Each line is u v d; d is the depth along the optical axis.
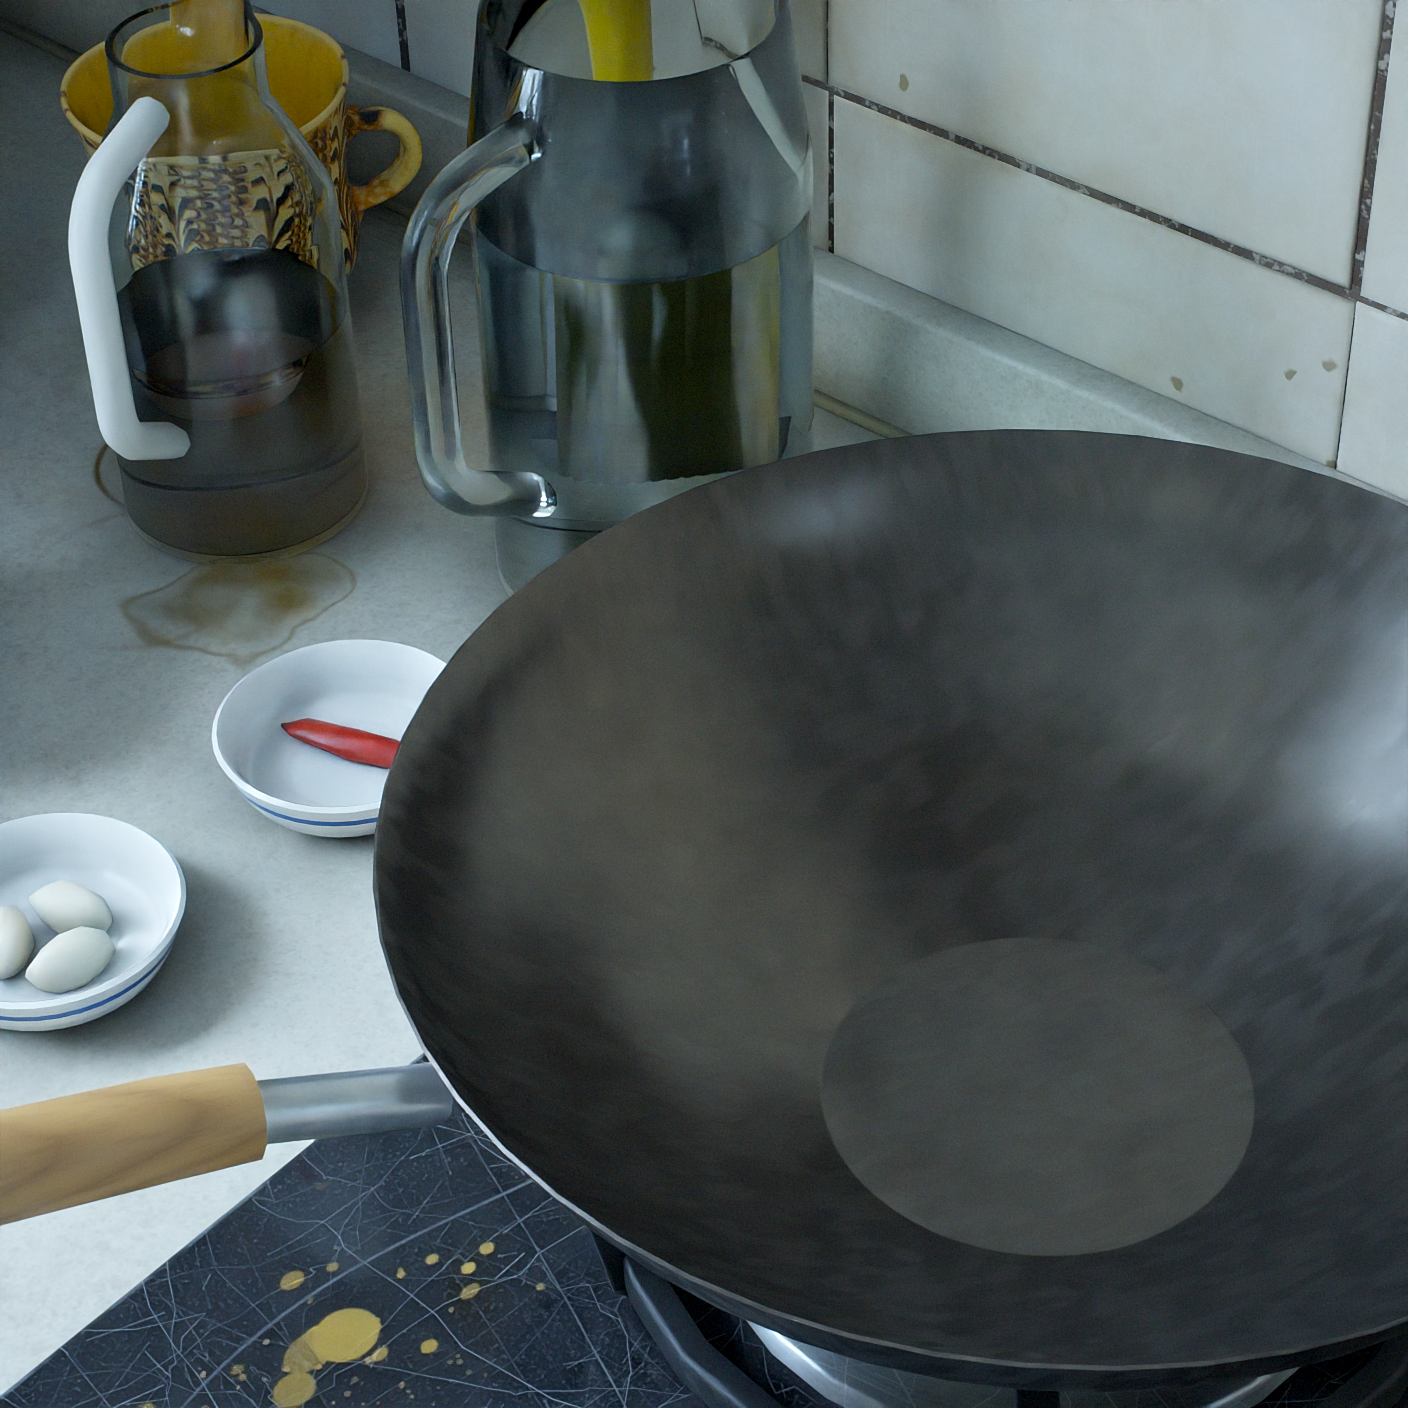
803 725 0.891
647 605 0.878
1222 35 0.974
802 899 0.873
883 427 1.132
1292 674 0.884
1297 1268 0.766
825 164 1.115
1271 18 0.959
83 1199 0.694
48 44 1.352
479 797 0.827
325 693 1.022
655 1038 0.824
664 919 0.852
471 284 1.213
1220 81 0.984
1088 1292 0.774
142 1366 0.827
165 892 0.947
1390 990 0.835
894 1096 0.837
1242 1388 0.808
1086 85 1.019
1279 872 0.870
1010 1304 0.767
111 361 0.996
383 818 0.786
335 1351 0.828
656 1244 0.731
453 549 1.091
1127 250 1.043
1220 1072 0.840
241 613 1.068
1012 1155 0.821
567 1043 0.800
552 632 0.858
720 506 0.887
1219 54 0.979
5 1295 0.854
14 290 1.217
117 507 1.114
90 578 1.084
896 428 1.131
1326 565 0.884
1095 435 0.899
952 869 0.886
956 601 0.904
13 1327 0.846
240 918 0.960
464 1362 0.825
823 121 1.104
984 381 1.091
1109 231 1.044
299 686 1.019
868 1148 0.823
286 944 0.951
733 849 0.872
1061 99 1.029
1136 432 1.057
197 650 1.054
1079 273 1.062
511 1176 0.872
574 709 0.860
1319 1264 0.764
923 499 0.903
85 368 1.177
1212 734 0.890
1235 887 0.872
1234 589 0.894
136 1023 0.928
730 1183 0.791
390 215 1.251
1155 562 0.900
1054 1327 0.755
